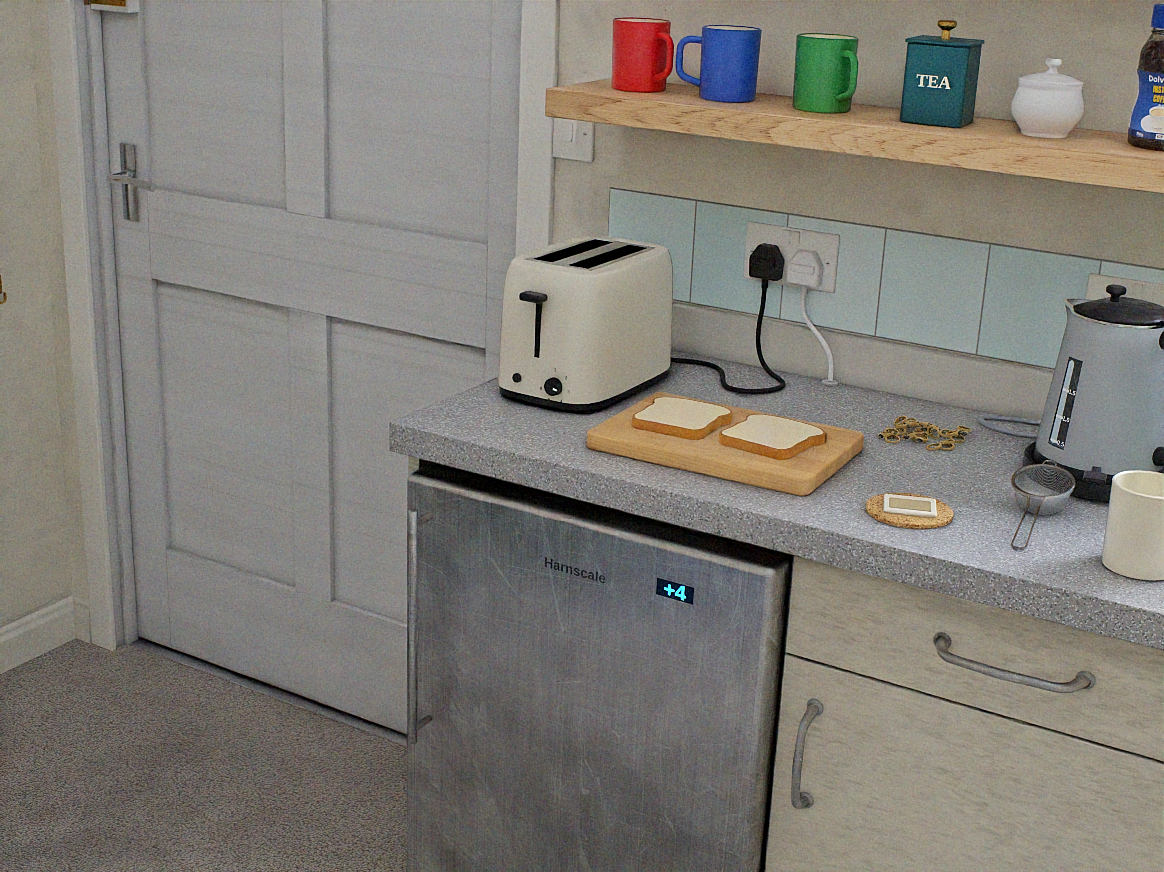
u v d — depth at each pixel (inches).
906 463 77.37
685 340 94.34
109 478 127.31
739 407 84.78
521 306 82.12
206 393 122.00
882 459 77.79
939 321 86.40
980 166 75.11
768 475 72.99
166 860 103.78
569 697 78.87
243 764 115.44
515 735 81.44
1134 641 62.83
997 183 82.85
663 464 75.62
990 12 80.66
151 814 108.80
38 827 106.73
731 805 75.43
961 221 84.41
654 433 77.52
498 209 102.54
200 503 125.71
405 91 104.55
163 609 130.73
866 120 78.97
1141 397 72.35
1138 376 72.09
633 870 79.73
